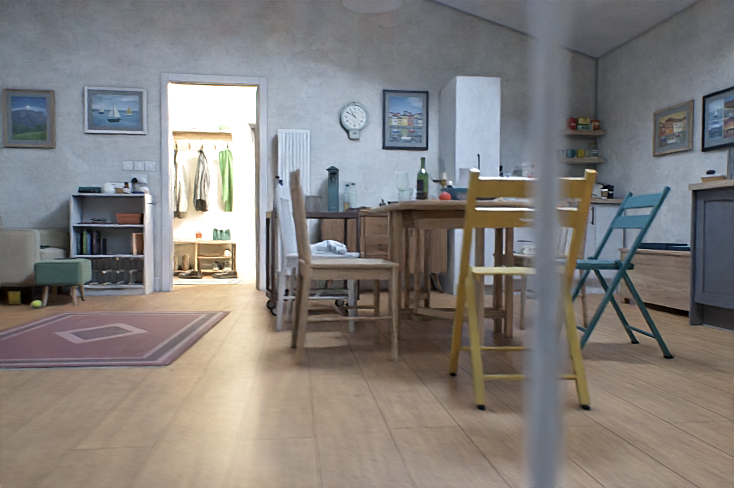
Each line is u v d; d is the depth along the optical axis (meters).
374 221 5.406
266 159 5.670
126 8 5.481
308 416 1.888
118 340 3.134
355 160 5.797
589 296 5.375
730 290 3.462
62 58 5.420
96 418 1.867
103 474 1.444
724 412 1.966
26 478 1.424
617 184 5.703
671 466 1.512
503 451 1.600
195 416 1.885
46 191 5.432
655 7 4.836
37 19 5.384
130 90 5.481
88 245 5.287
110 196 5.393
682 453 1.601
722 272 3.526
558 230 0.414
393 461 1.526
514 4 5.453
